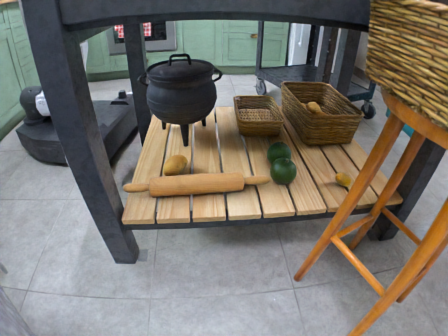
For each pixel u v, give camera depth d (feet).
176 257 2.625
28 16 1.066
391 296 1.381
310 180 2.579
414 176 2.199
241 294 2.308
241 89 6.576
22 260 2.384
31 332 0.982
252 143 3.119
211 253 2.683
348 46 3.297
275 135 3.235
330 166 2.778
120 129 3.907
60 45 1.203
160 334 1.957
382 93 1.218
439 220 1.070
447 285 2.179
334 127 2.951
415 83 0.887
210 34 6.660
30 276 2.244
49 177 3.588
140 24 2.953
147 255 2.618
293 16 1.338
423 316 1.951
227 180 2.311
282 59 7.242
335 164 2.811
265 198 2.363
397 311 2.047
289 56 7.137
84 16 1.160
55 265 2.404
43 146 3.528
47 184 3.456
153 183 2.241
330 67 4.115
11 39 4.291
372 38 1.068
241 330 2.018
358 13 1.275
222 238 2.848
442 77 0.744
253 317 2.118
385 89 1.113
